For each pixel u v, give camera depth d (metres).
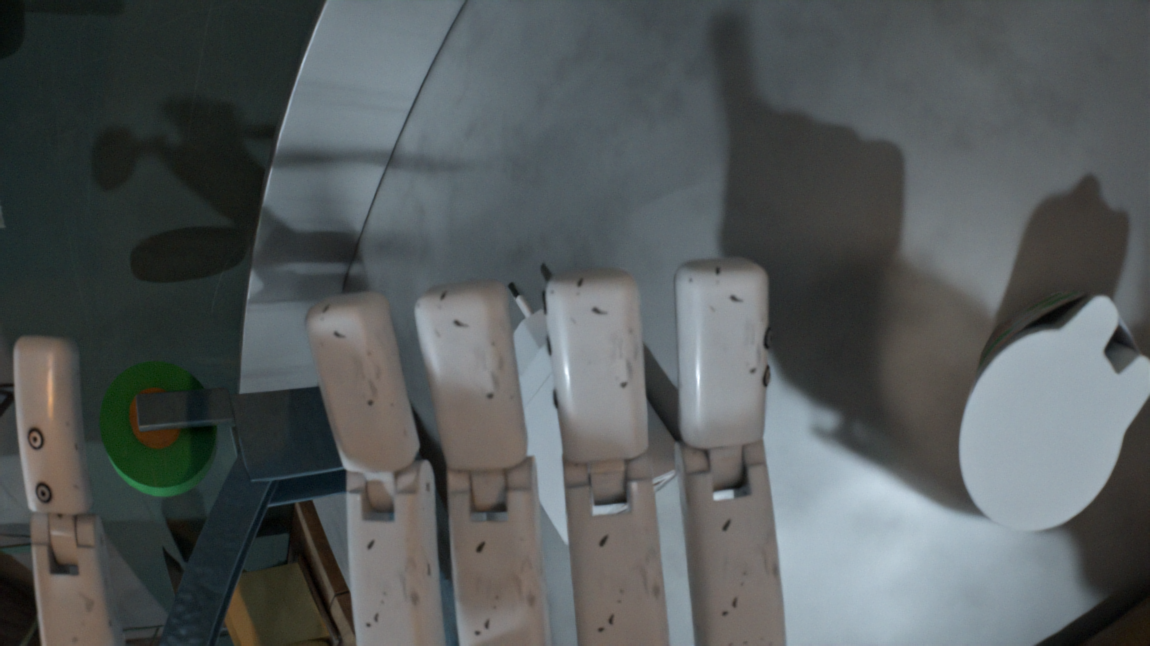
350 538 0.081
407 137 0.296
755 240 0.150
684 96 0.164
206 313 0.324
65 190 0.174
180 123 0.213
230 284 0.322
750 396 0.082
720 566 0.078
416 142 0.287
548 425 0.172
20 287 0.178
